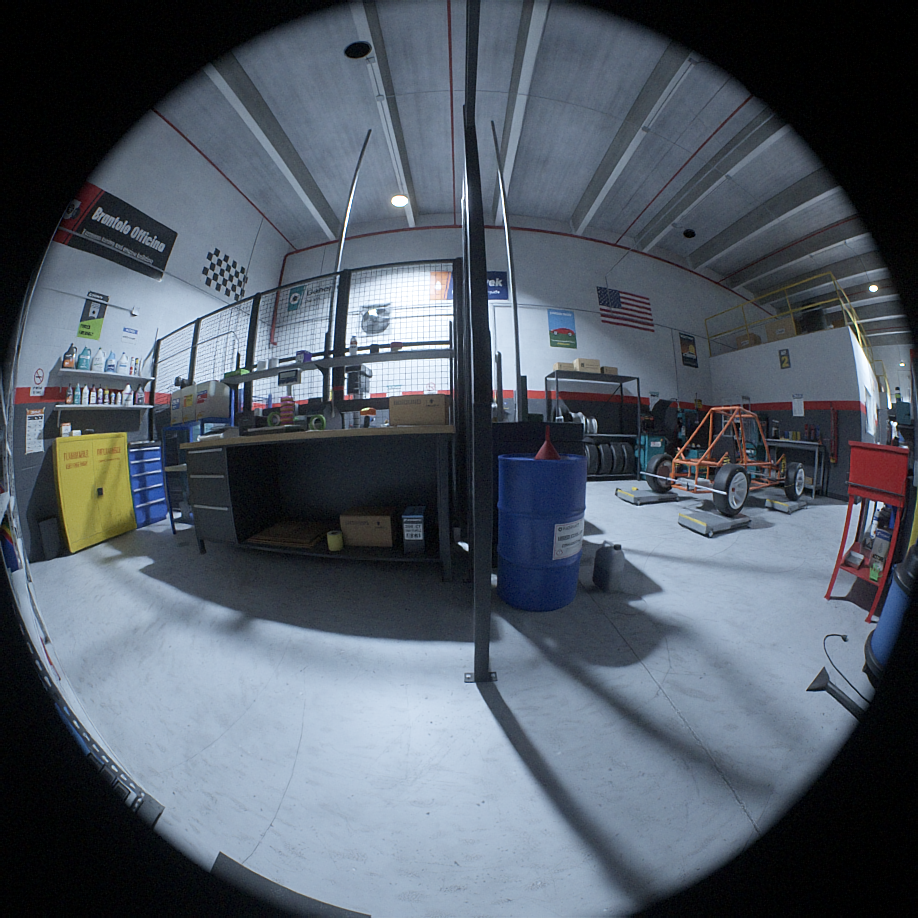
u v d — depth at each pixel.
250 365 2.176
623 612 1.181
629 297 5.160
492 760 0.523
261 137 1.425
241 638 0.908
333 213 4.347
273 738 0.479
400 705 0.739
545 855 0.188
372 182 3.658
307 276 5.094
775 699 0.306
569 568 1.300
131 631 0.571
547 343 5.313
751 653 0.588
